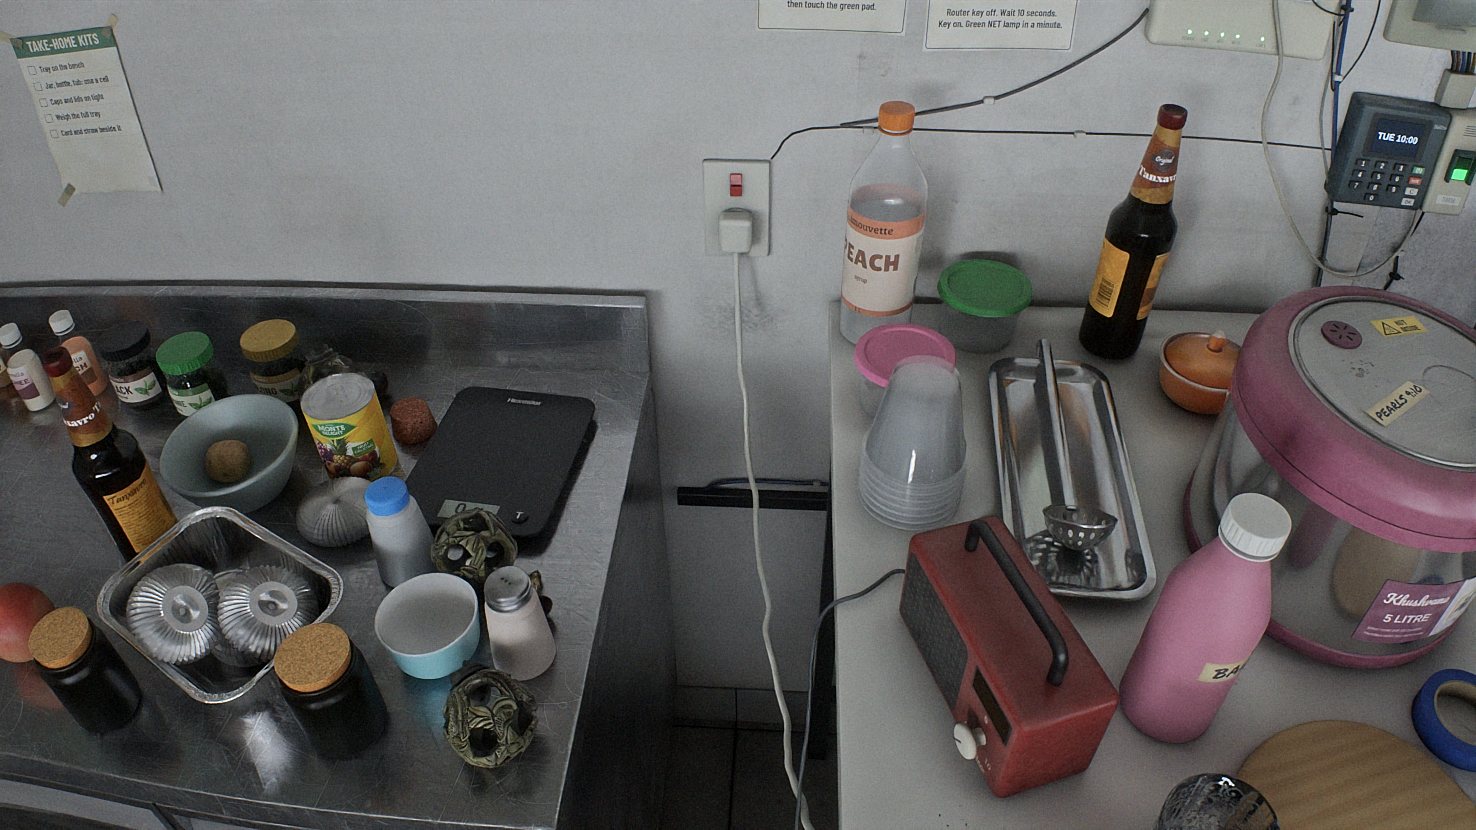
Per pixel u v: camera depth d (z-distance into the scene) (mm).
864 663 759
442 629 903
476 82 1009
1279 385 697
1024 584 649
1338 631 714
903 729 716
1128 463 898
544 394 1140
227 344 1214
